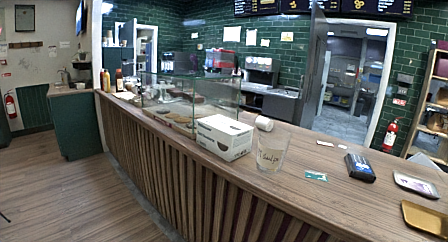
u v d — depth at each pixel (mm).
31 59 2178
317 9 1635
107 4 2893
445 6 1116
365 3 1735
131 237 1126
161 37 4056
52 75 2534
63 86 2107
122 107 1229
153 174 1160
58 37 2429
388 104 1894
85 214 1227
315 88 2240
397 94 1787
